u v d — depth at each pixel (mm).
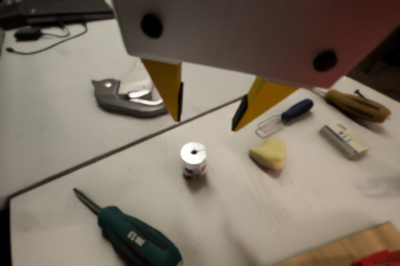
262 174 242
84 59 426
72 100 328
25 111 306
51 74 381
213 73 401
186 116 310
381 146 279
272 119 311
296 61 55
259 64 58
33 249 179
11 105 315
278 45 51
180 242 188
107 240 187
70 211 204
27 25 547
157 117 306
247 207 213
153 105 302
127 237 160
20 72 383
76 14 556
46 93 339
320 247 178
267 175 241
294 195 224
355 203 220
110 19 603
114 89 319
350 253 174
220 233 194
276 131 293
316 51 52
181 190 224
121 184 227
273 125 302
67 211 204
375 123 313
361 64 1971
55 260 174
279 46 52
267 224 201
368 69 1823
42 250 179
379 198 225
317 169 249
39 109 311
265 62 57
